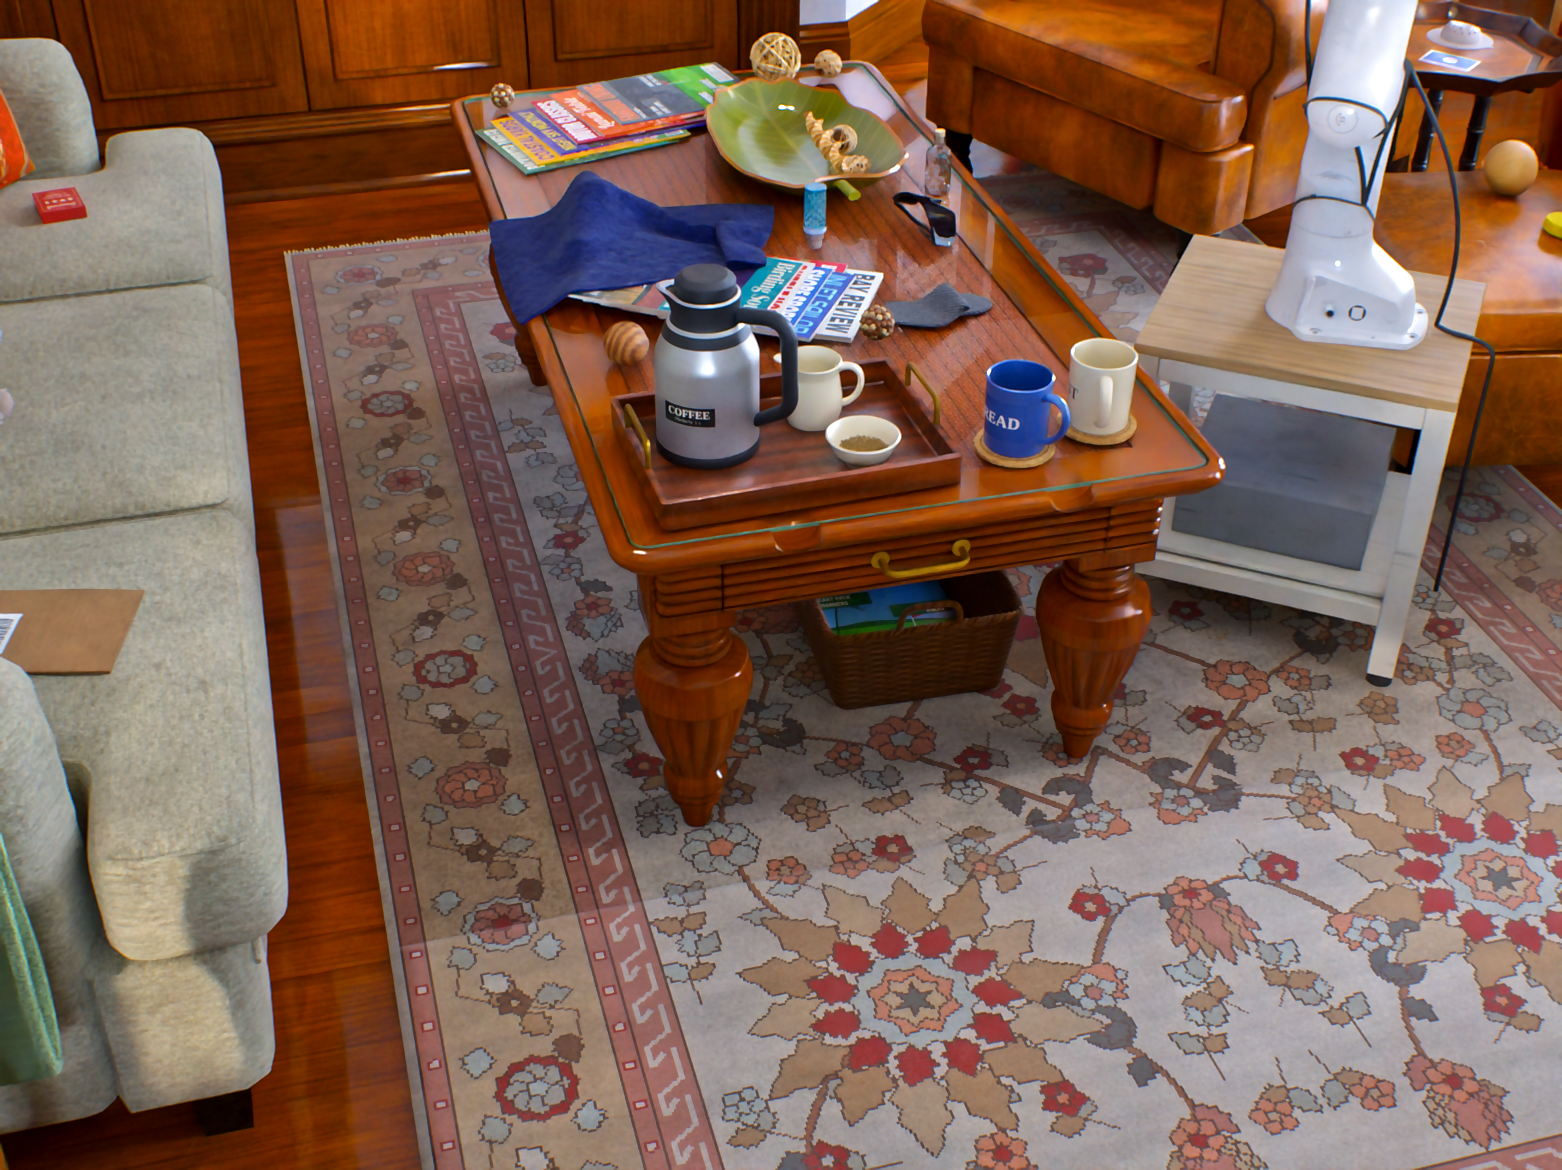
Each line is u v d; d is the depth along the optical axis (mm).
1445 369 2618
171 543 2274
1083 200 4243
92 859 1867
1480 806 2612
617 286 2661
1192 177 3696
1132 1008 2309
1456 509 2827
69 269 2879
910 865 2509
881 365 2481
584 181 2847
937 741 2716
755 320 2235
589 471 2324
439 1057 2239
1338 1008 2312
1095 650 2504
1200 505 2846
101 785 1939
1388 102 2476
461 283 3885
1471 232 3077
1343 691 2816
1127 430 2401
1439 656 2888
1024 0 4032
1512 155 3130
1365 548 2803
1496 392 2998
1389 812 2601
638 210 2848
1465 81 3220
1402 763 2684
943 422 2443
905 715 2763
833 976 2348
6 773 1756
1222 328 2711
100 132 4082
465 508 3201
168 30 4001
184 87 4073
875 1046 2258
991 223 2929
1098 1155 2132
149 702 2025
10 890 1797
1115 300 3845
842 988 2332
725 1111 2178
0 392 2464
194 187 3142
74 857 1905
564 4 4195
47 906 1866
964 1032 2276
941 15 4032
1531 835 2565
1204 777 2656
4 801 1763
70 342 2655
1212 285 2822
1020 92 3973
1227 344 2672
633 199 2850
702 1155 2128
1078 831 2565
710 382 2247
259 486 3263
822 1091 2202
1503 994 2332
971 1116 2175
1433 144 4537
